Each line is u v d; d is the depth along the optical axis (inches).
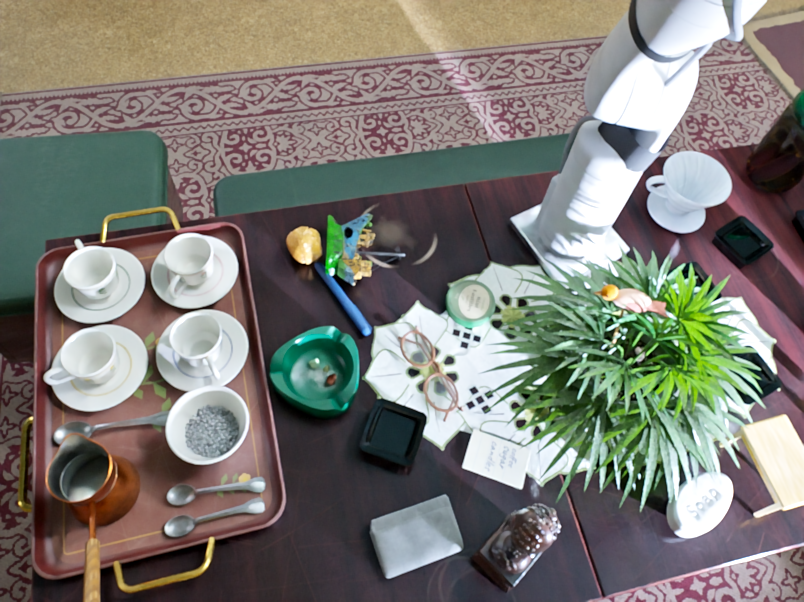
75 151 47.92
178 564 28.69
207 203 66.56
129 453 30.67
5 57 74.35
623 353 31.80
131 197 46.38
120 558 28.27
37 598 27.60
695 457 29.10
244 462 30.91
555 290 32.95
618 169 30.89
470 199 40.01
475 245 38.30
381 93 76.17
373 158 50.21
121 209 45.75
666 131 28.44
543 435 29.48
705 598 51.96
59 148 47.97
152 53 76.59
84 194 46.00
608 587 29.70
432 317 35.70
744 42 85.81
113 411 31.58
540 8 86.53
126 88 73.26
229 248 35.94
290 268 36.50
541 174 41.39
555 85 79.25
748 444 31.07
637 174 31.72
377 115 74.42
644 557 30.47
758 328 37.09
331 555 29.39
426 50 80.73
